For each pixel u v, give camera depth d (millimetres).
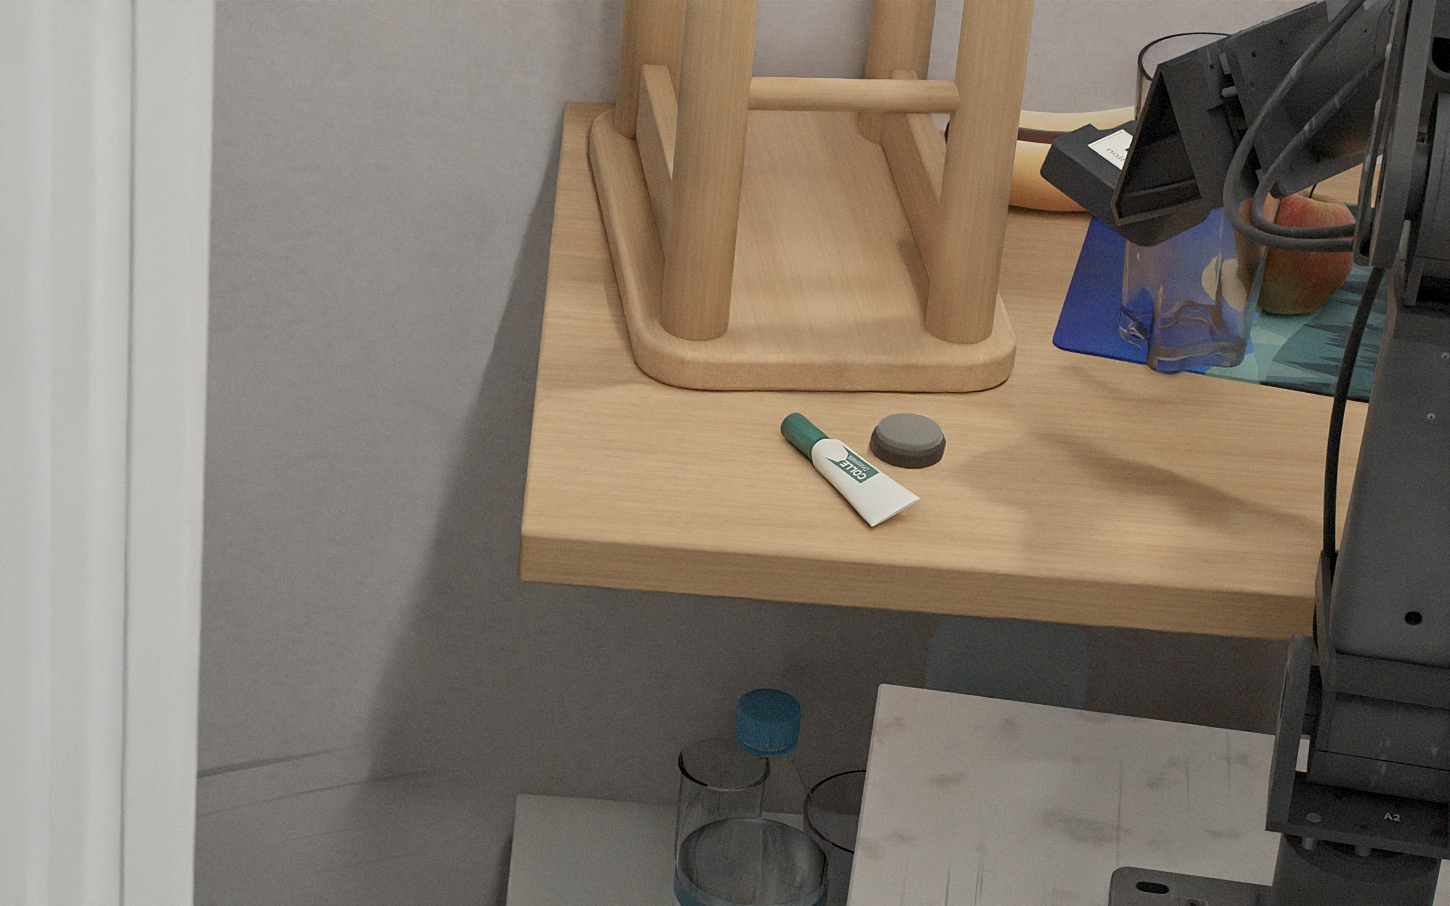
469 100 2368
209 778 2594
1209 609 1984
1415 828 1725
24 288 752
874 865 1807
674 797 2597
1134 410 2114
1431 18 1541
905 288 2162
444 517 2501
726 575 1978
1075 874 1814
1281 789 1717
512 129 2376
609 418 2065
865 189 2254
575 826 2569
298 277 2424
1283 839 1738
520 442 2475
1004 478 2046
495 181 2392
